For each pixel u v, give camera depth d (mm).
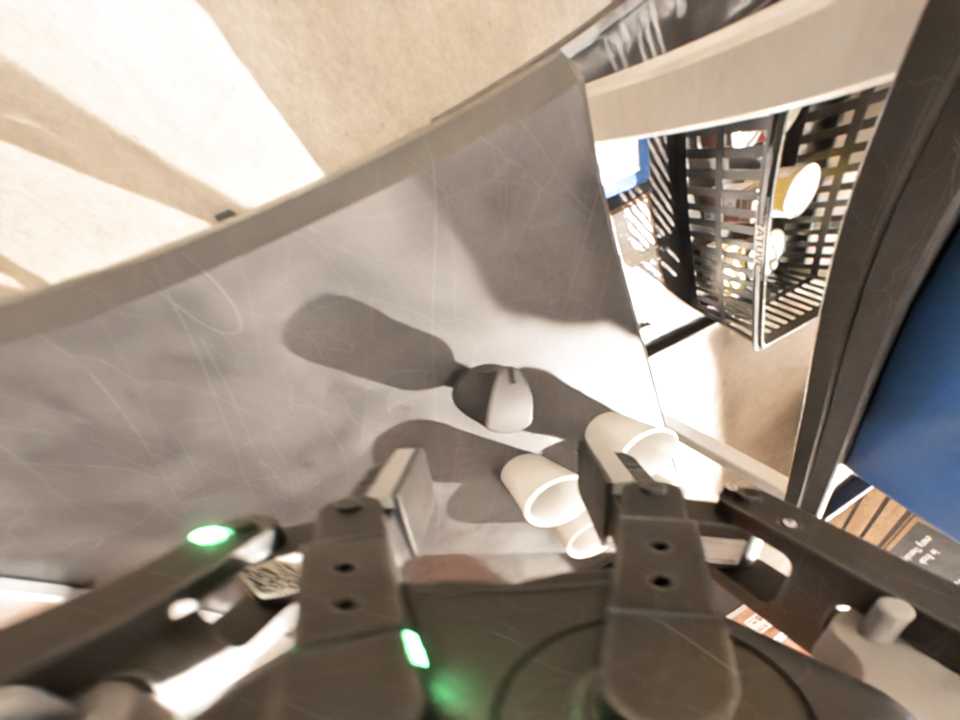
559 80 162
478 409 212
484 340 224
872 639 55
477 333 219
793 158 752
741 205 685
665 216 726
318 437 217
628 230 708
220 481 205
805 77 232
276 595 76
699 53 263
